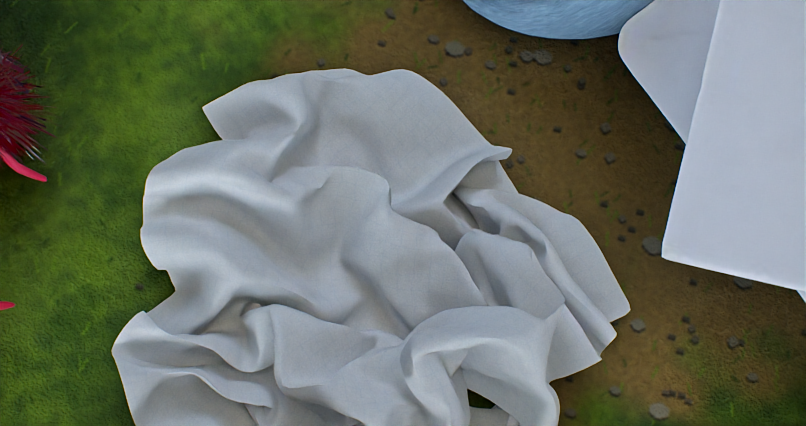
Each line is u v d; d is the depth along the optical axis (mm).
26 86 578
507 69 619
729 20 539
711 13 577
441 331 543
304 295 575
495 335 538
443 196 584
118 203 598
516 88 617
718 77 539
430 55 617
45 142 601
